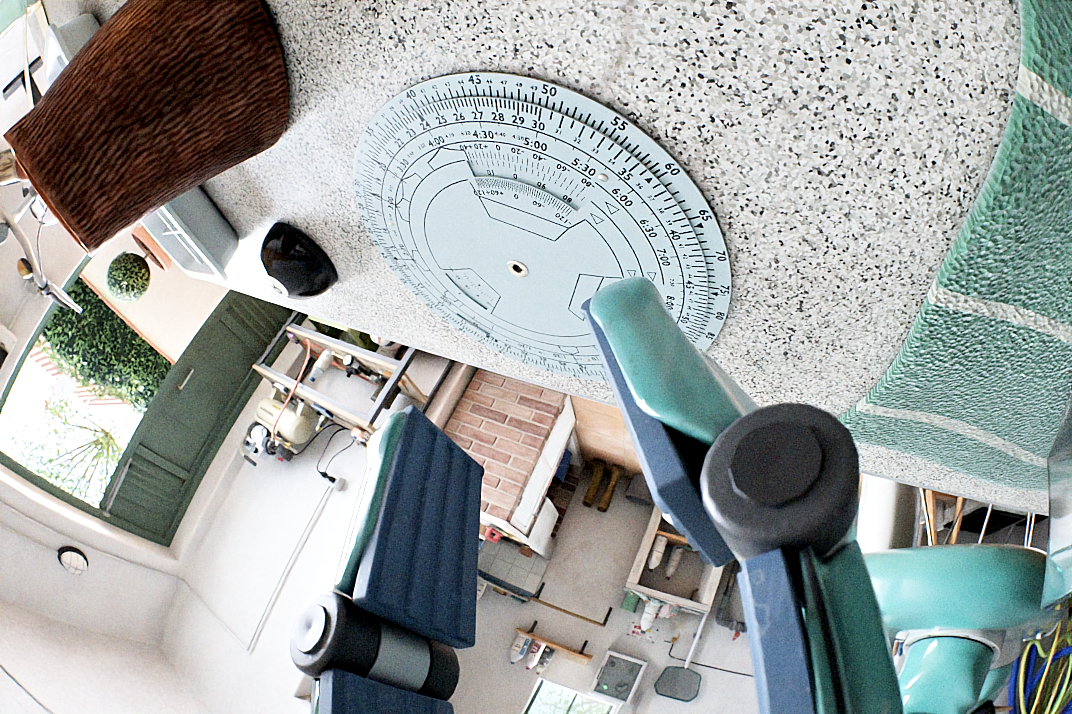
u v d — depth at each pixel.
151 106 0.077
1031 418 0.094
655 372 0.051
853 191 0.084
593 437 2.881
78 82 0.052
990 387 0.099
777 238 0.107
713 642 2.504
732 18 0.064
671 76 0.082
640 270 0.139
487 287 0.185
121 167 0.079
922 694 0.237
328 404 1.917
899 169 0.072
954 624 0.256
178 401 1.920
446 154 0.128
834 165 0.081
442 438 0.087
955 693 0.203
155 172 0.093
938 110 0.055
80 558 1.069
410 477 0.071
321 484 2.105
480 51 0.094
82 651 0.831
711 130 0.090
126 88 0.067
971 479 0.145
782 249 0.109
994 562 0.255
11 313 0.752
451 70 0.101
